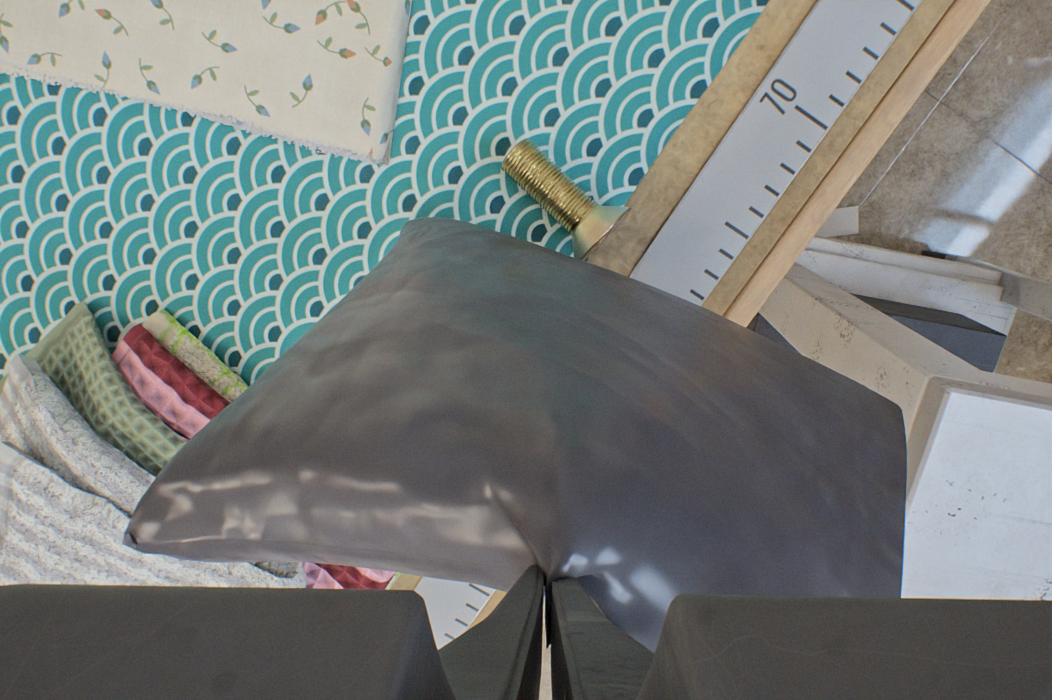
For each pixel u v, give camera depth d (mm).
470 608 342
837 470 191
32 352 312
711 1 268
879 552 178
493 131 283
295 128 283
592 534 125
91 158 291
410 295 193
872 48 270
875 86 275
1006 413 268
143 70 279
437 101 281
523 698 82
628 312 209
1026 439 270
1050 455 272
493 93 280
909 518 281
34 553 287
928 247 1080
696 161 284
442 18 273
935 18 268
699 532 141
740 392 194
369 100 280
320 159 288
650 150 283
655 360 184
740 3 268
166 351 295
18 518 286
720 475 158
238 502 153
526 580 121
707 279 296
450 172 288
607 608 132
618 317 201
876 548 178
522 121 282
